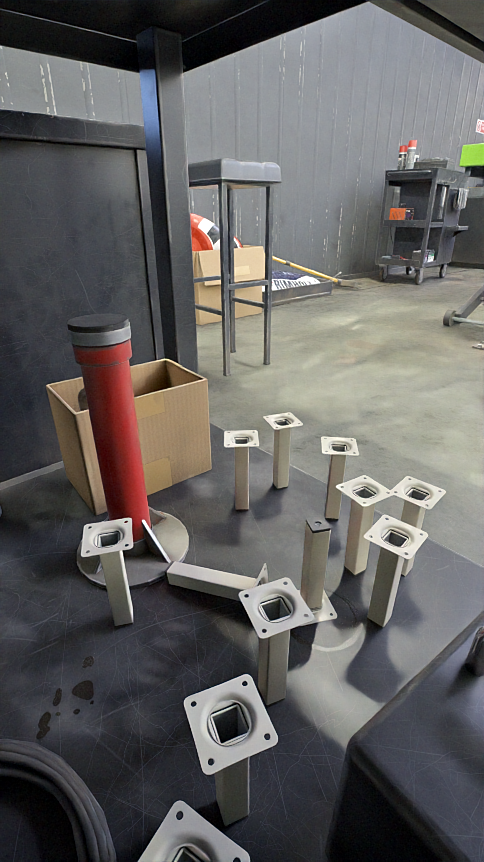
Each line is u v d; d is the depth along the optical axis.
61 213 0.782
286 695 0.374
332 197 3.566
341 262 3.930
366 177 3.768
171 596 0.473
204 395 0.643
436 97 4.060
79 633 0.431
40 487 0.664
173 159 0.671
